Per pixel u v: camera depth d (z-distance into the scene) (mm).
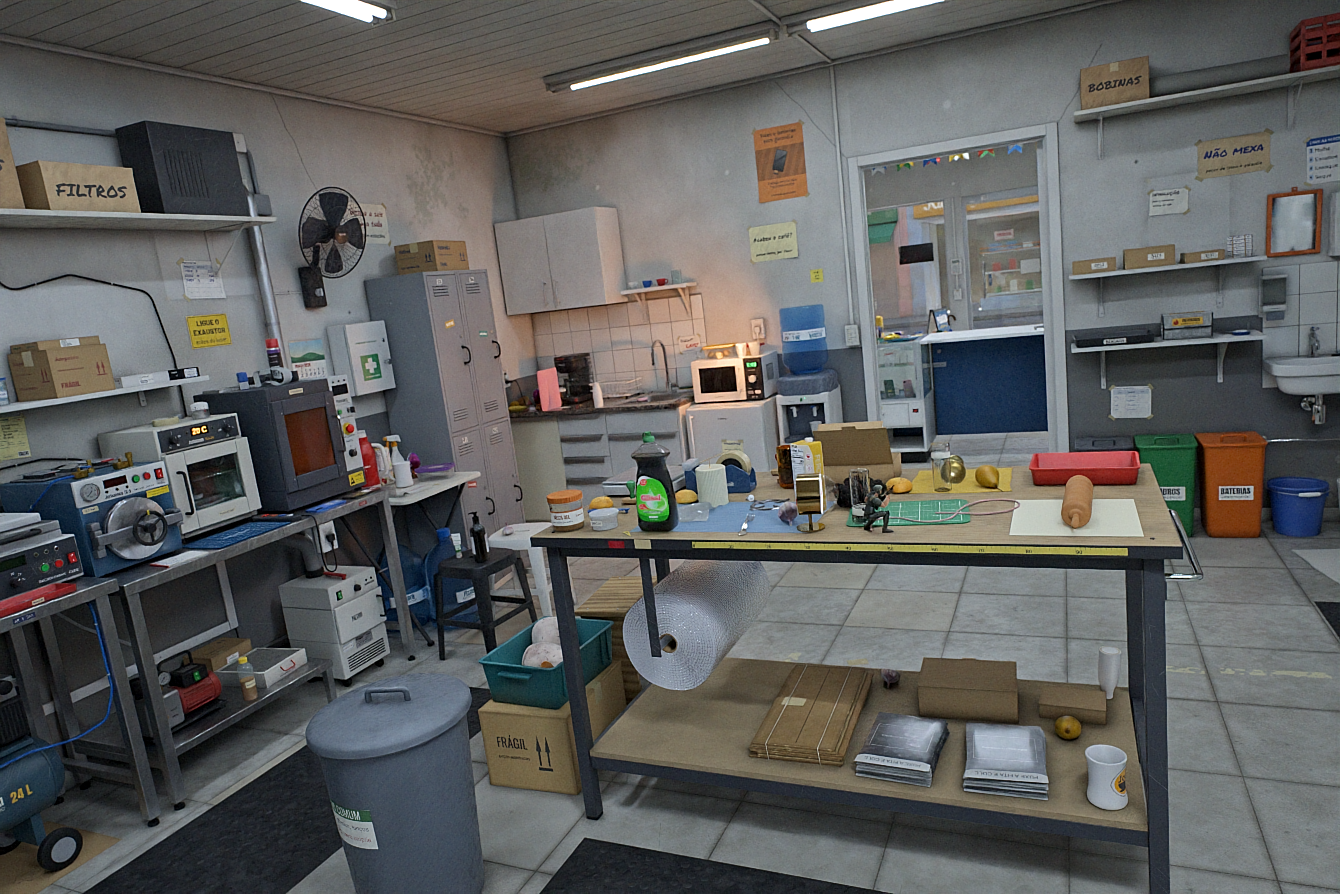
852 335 5140
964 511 2189
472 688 3624
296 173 4242
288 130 4207
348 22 3358
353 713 2215
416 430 4690
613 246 5574
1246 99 4177
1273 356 4342
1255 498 4235
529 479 5700
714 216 5376
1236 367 4423
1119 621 3532
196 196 3490
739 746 2495
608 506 2650
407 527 4867
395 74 4138
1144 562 1840
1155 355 4559
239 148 3916
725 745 2509
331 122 4457
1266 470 4464
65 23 3035
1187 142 4308
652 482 2319
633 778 2811
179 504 3195
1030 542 1911
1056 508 2129
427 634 4169
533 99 4967
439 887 2202
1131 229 4484
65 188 3005
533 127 5726
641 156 5488
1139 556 1816
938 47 4672
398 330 4597
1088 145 4483
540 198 5843
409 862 2157
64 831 2690
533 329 6072
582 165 5667
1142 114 4360
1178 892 2051
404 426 4718
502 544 4192
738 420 5019
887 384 6838
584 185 5691
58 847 2668
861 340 5167
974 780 2154
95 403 3330
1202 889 2052
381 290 4587
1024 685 2648
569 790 2759
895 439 7129
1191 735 2679
